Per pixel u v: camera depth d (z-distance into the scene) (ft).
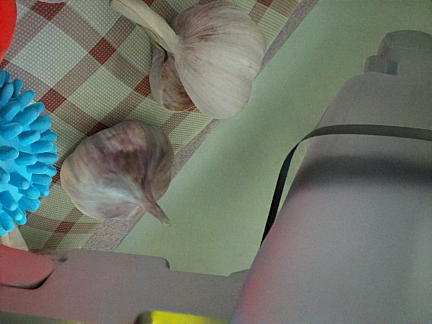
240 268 1.206
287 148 1.180
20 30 0.728
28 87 0.800
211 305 0.316
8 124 0.606
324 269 0.254
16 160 0.620
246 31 0.747
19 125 0.602
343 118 0.335
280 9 0.942
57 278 0.345
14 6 0.507
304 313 0.239
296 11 0.969
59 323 0.309
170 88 0.804
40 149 0.649
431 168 0.280
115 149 0.852
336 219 0.271
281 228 0.288
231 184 1.259
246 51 0.743
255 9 0.914
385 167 0.286
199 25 0.755
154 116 0.979
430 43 0.538
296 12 0.971
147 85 0.916
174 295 0.326
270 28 0.964
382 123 0.320
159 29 0.738
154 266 0.355
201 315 0.308
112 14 0.782
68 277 0.345
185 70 0.735
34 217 1.011
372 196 0.274
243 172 1.243
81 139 0.930
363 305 0.236
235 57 0.736
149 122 0.983
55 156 0.675
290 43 1.219
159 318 0.315
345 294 0.242
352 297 0.240
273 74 1.235
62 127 0.889
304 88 1.177
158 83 0.792
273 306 0.248
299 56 1.198
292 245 0.272
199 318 0.309
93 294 0.328
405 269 0.245
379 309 0.234
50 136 0.681
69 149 0.932
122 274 0.347
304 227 0.277
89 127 0.919
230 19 0.748
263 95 1.243
